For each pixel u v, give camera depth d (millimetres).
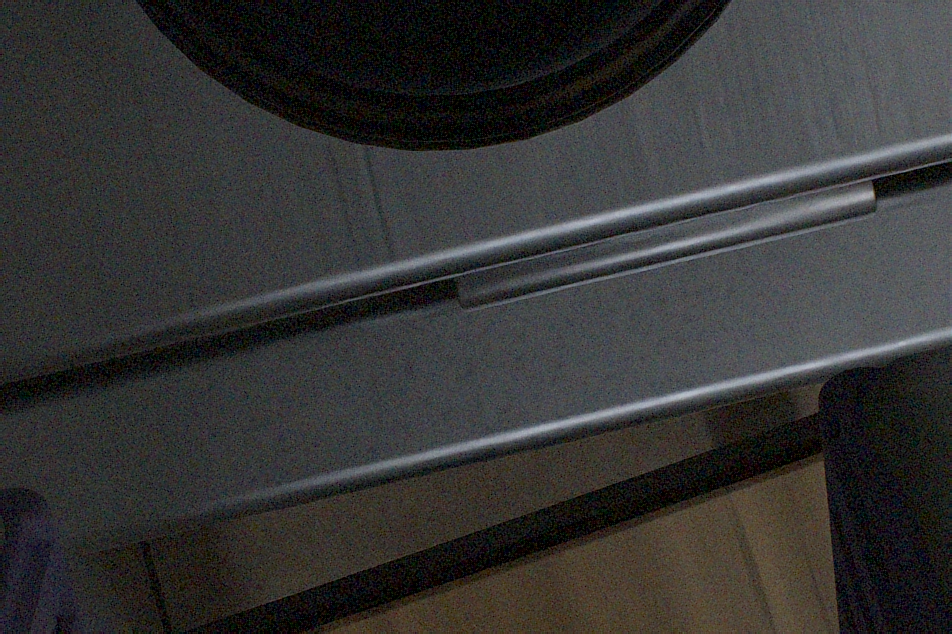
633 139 318
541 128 222
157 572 1101
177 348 357
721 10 221
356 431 357
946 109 318
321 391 356
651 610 528
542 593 527
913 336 355
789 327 355
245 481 358
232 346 356
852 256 353
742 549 526
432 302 355
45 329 322
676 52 221
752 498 524
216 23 210
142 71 316
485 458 359
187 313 322
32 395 357
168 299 321
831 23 316
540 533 547
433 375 356
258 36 209
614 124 318
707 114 318
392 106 212
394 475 359
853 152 319
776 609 528
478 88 211
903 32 316
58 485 358
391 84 211
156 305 321
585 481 1095
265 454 357
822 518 525
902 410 109
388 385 356
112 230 320
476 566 532
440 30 212
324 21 211
